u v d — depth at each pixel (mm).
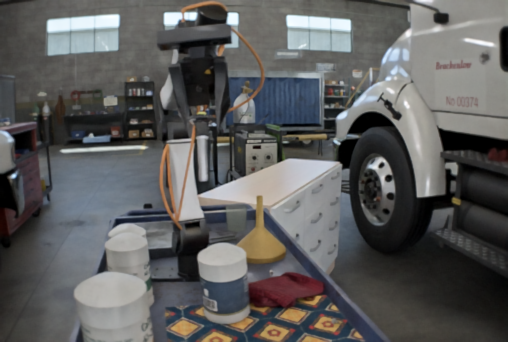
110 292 497
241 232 1288
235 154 4224
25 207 3548
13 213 3204
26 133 3996
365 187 3242
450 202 3110
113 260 757
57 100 11187
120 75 11502
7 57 10555
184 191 868
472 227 2097
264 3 12055
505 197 1813
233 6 11868
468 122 2176
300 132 10047
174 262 1046
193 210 910
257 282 879
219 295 724
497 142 2577
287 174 2351
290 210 1806
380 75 3583
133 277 555
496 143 2589
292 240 1101
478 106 2060
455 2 2137
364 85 13275
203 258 734
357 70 13118
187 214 903
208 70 660
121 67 11466
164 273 952
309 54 12666
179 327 727
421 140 2515
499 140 2554
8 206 2717
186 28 614
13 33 10463
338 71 12983
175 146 912
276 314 778
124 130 11820
